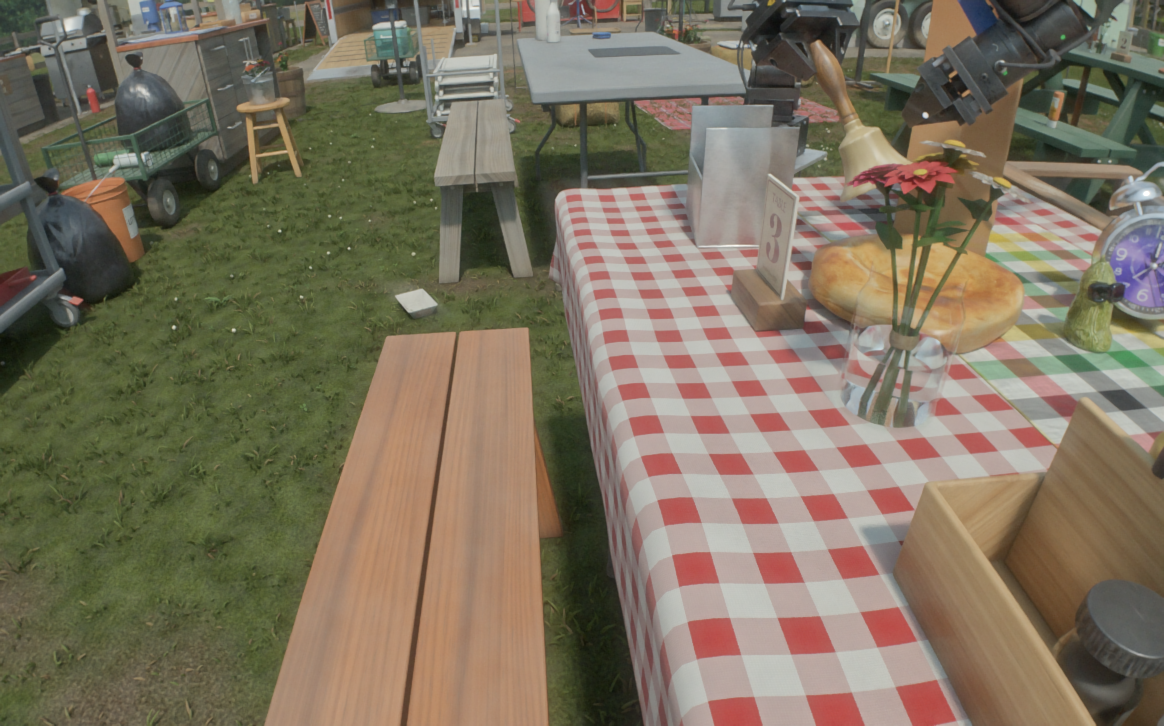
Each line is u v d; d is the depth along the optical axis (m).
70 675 1.173
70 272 2.530
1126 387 0.539
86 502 1.600
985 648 0.298
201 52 3.877
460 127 2.972
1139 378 0.549
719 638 0.359
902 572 0.379
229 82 4.297
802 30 0.642
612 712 1.078
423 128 5.203
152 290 2.736
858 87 6.118
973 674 0.307
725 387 0.575
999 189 0.430
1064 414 0.513
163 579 1.380
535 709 0.637
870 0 5.656
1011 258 0.782
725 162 0.784
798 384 0.573
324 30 13.206
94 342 2.357
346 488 0.928
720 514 0.441
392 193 3.713
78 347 2.331
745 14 11.006
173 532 1.502
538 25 3.319
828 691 0.331
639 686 0.499
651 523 0.441
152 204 3.309
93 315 2.563
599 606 1.280
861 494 0.454
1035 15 0.494
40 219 2.466
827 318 0.672
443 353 1.238
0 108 2.769
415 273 2.720
